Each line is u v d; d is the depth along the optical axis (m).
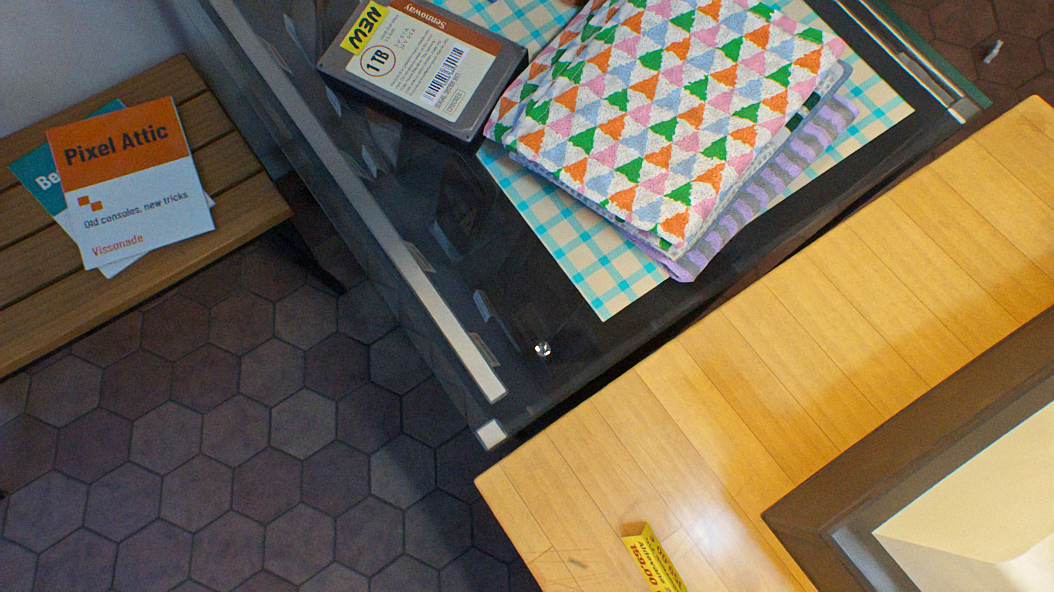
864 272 0.443
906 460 0.327
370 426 1.360
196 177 1.006
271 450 1.351
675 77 0.422
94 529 1.317
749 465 0.409
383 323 1.422
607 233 0.454
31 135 1.039
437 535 1.297
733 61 0.424
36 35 0.968
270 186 1.011
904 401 0.419
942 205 0.455
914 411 0.392
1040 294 0.436
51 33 0.976
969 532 0.254
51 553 1.307
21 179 1.013
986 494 0.273
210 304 1.442
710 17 0.433
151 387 1.393
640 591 0.390
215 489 1.332
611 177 0.404
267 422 1.367
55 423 1.376
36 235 0.993
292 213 1.019
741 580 0.391
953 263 0.443
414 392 1.378
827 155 0.467
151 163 1.013
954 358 0.426
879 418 0.416
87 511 1.327
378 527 1.304
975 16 1.602
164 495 1.331
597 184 0.404
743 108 0.413
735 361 0.427
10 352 0.945
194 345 1.416
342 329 1.420
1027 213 0.452
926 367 0.424
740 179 0.409
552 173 0.412
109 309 0.962
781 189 0.445
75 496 1.335
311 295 1.443
